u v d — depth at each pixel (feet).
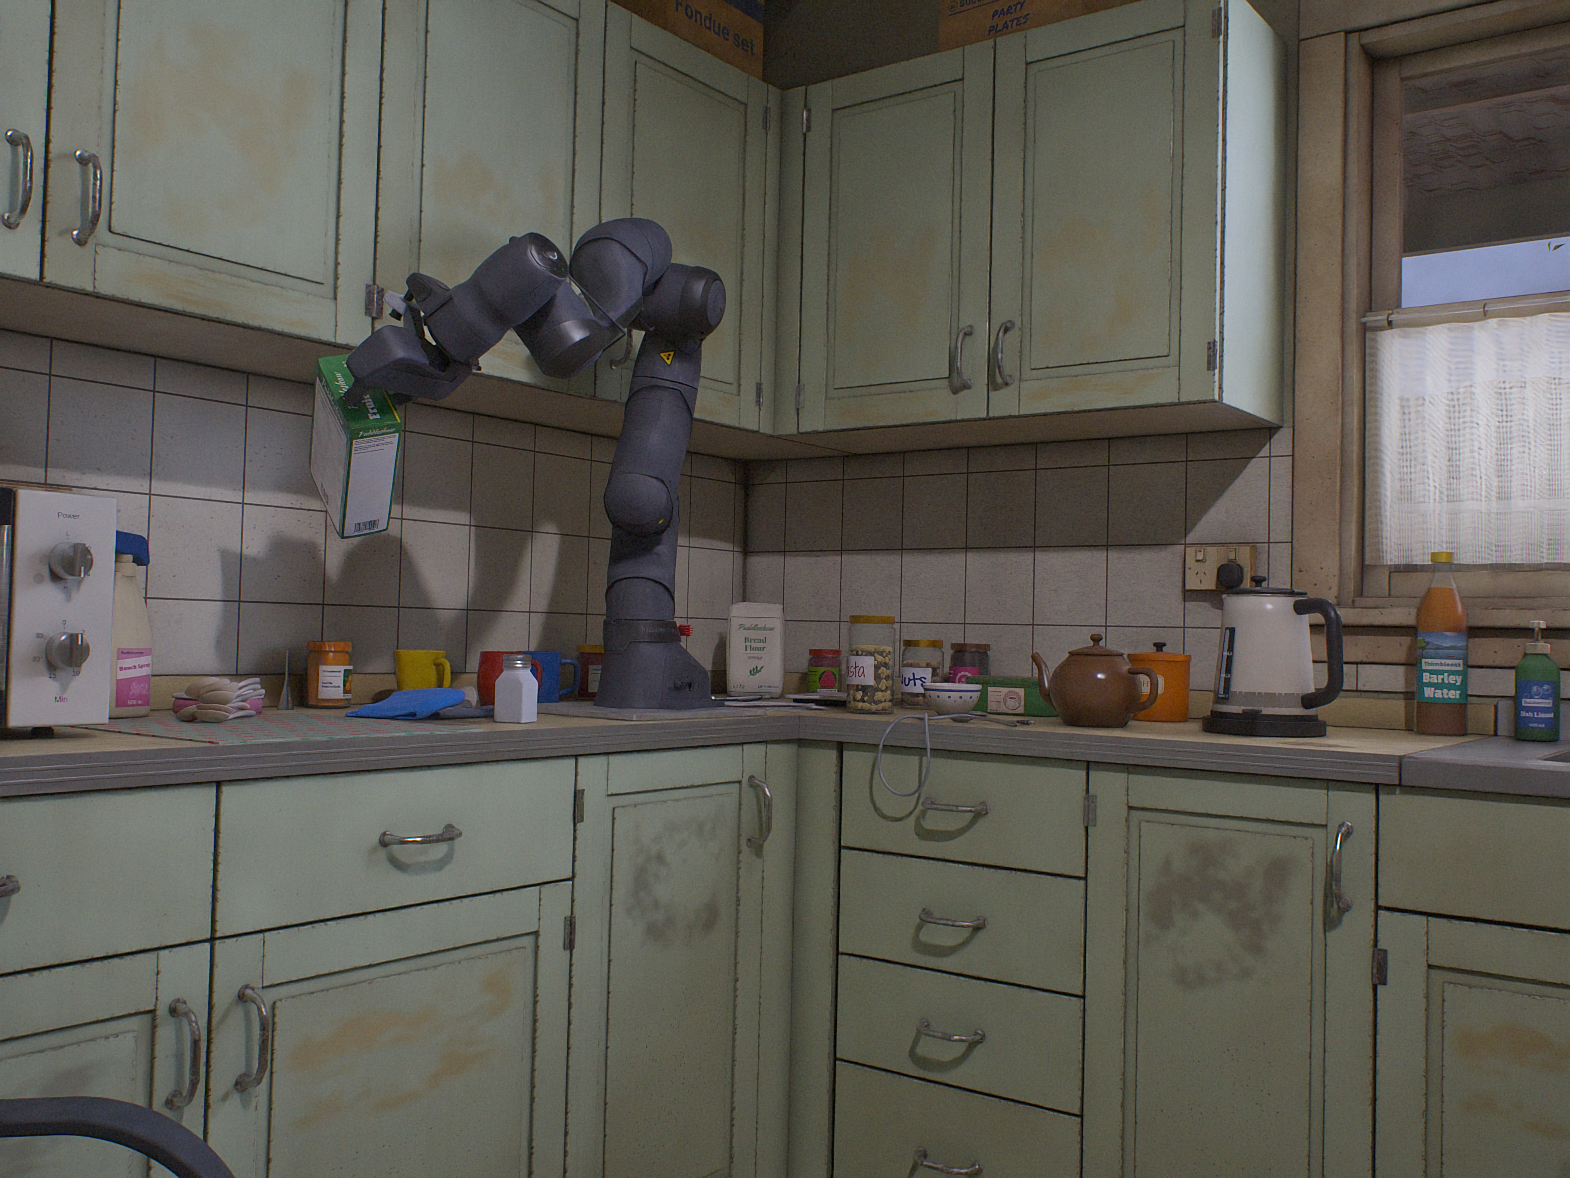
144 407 6.916
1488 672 7.617
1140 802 6.685
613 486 7.321
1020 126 8.245
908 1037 7.371
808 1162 7.710
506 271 5.857
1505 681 7.567
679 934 7.074
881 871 7.510
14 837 4.518
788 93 9.263
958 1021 7.203
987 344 8.319
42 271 5.511
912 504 9.791
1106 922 6.758
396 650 7.547
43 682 5.088
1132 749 6.674
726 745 7.362
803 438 9.318
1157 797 6.637
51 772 4.582
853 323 8.888
